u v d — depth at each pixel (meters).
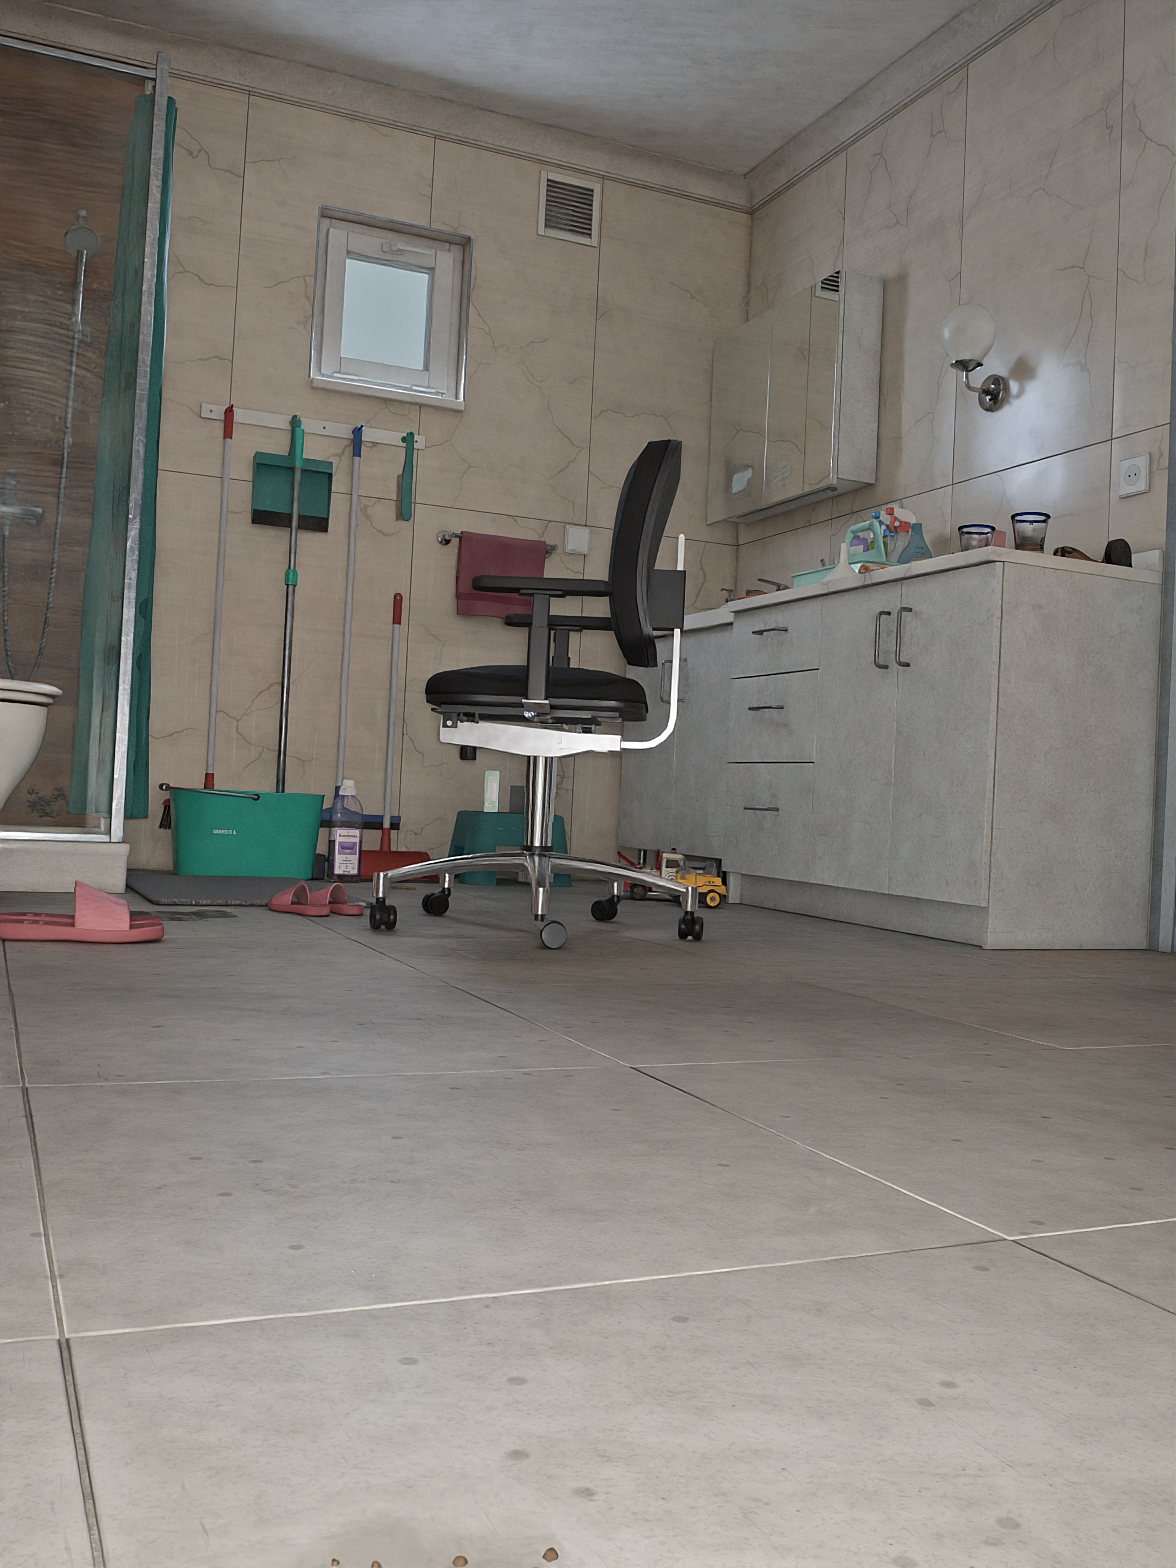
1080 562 3.067
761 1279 0.838
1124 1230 0.971
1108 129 3.385
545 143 4.657
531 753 2.862
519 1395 0.659
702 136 4.622
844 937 3.107
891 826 3.271
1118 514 3.304
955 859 3.052
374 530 4.456
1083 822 3.076
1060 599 3.044
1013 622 2.992
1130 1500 0.580
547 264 4.687
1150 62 3.264
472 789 4.597
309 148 4.358
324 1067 1.405
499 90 4.378
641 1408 0.651
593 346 4.758
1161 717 3.154
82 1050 1.424
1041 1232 0.959
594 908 3.209
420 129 4.495
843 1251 0.899
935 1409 0.664
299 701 4.364
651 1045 1.627
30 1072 1.307
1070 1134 1.263
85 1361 0.669
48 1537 0.510
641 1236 0.911
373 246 4.493
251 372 4.294
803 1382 0.689
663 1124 1.231
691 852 4.257
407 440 4.411
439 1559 0.512
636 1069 1.480
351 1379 0.667
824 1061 1.574
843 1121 1.276
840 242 4.464
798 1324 0.767
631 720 3.092
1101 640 3.093
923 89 4.075
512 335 4.639
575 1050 1.570
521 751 2.863
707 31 3.976
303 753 4.371
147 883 3.489
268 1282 0.792
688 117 4.496
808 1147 1.175
